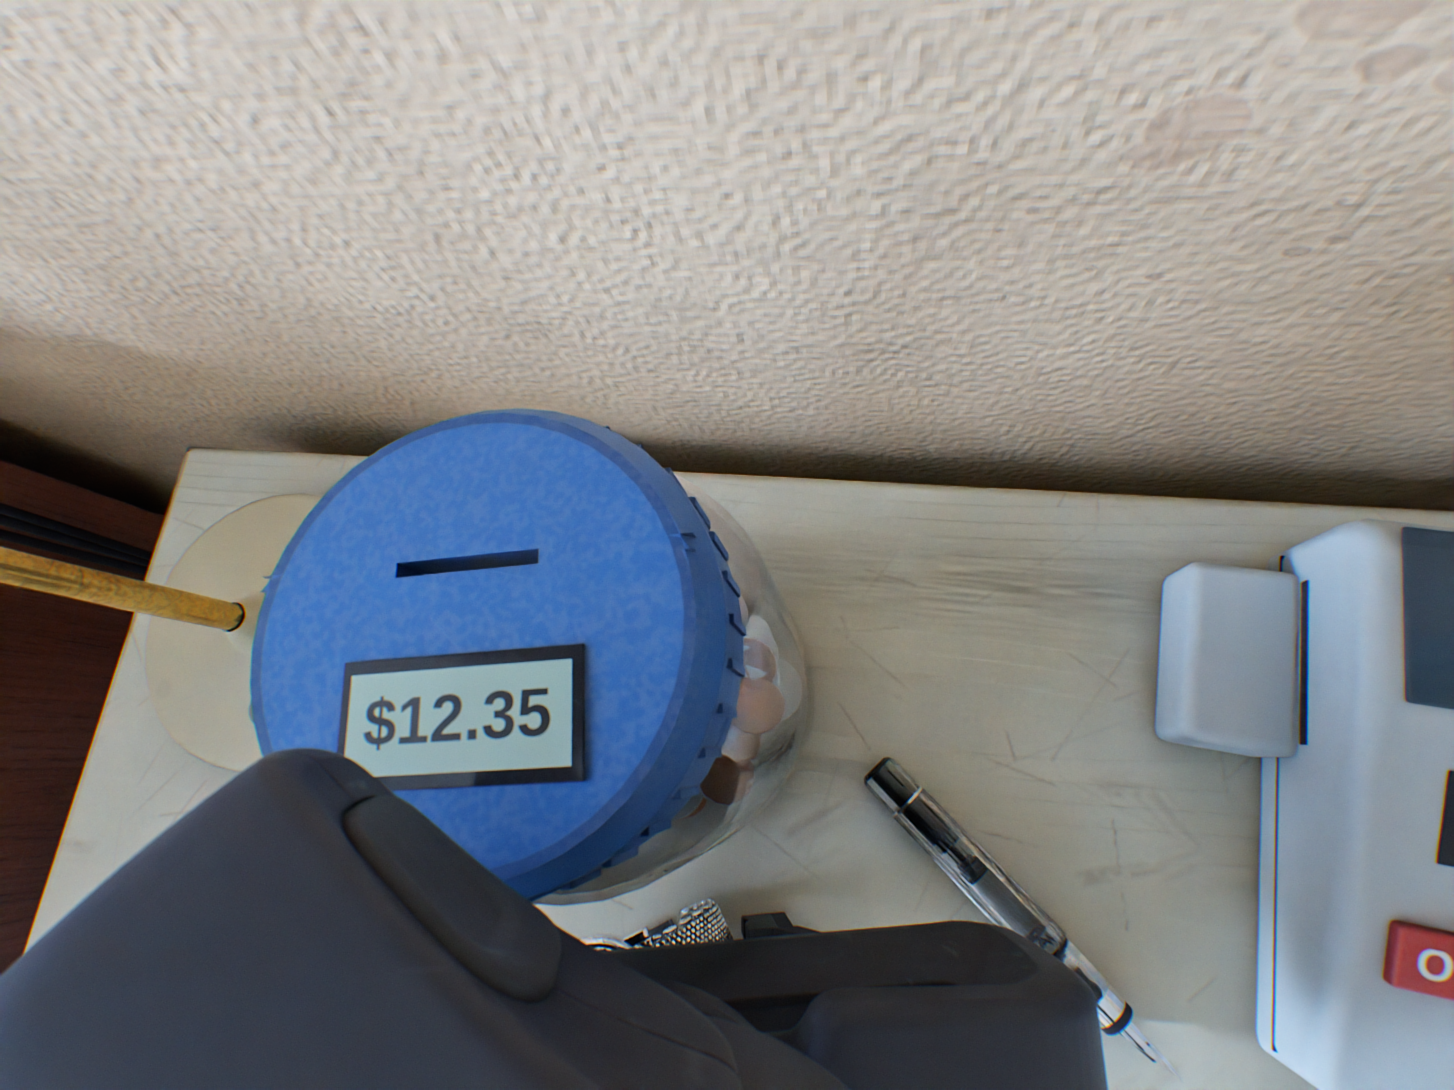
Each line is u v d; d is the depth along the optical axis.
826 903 0.249
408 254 0.213
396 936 0.070
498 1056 0.065
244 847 0.074
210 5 0.142
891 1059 0.126
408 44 0.145
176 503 0.342
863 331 0.223
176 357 0.303
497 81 0.151
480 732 0.117
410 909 0.074
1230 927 0.227
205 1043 0.067
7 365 0.334
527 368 0.274
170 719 0.291
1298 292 0.183
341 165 0.180
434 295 0.233
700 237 0.190
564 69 0.146
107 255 0.233
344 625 0.127
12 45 0.157
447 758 0.117
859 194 0.169
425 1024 0.067
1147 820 0.238
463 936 0.074
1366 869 0.185
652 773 0.112
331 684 0.125
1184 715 0.221
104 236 0.223
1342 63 0.126
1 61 0.161
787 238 0.186
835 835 0.254
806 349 0.237
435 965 0.069
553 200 0.183
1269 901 0.216
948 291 0.199
